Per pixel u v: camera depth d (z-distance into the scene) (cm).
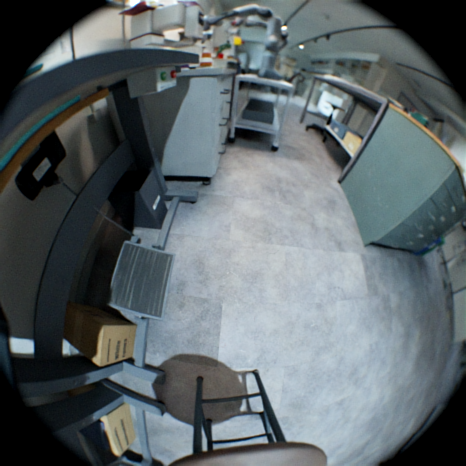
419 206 38.5
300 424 33.6
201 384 41.0
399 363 41.9
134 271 54.2
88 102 11.1
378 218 72.0
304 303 65.9
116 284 48.7
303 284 70.5
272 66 64.0
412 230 55.8
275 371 50.1
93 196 37.1
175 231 78.0
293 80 475.9
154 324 55.5
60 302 22.6
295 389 45.2
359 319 61.8
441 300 62.8
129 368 38.5
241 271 71.3
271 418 19.5
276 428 15.4
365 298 67.9
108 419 15.3
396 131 41.9
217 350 53.7
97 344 28.8
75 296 46.8
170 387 42.3
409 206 45.7
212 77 37.1
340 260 78.7
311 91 139.0
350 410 32.9
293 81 480.3
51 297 19.3
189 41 26.9
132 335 49.0
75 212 29.9
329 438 23.4
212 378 47.2
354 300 67.3
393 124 42.0
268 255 76.3
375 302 66.6
